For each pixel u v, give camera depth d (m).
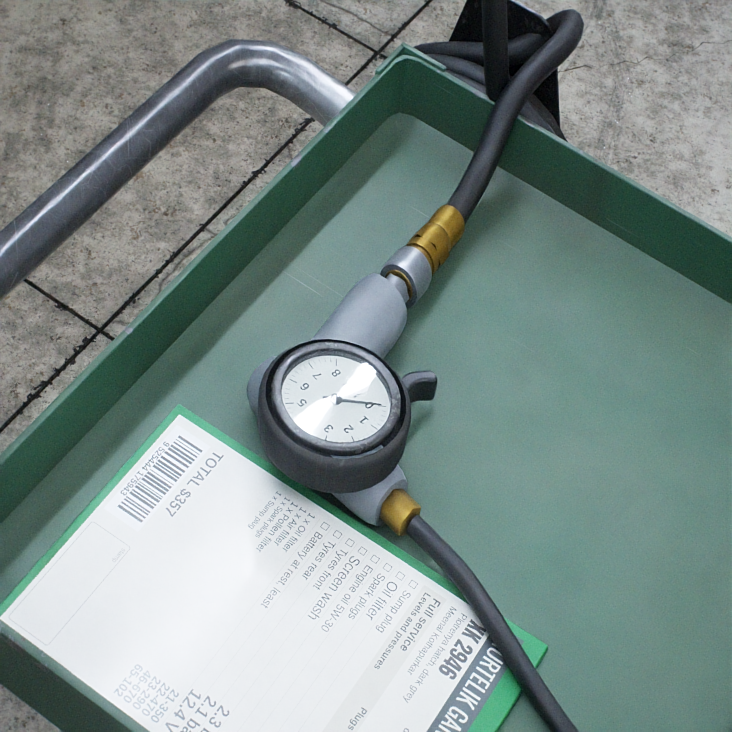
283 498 0.973
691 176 2.520
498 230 1.128
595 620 0.956
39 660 0.849
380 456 0.942
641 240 1.121
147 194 2.361
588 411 1.045
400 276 1.063
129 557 0.937
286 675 0.905
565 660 0.938
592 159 1.115
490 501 0.996
